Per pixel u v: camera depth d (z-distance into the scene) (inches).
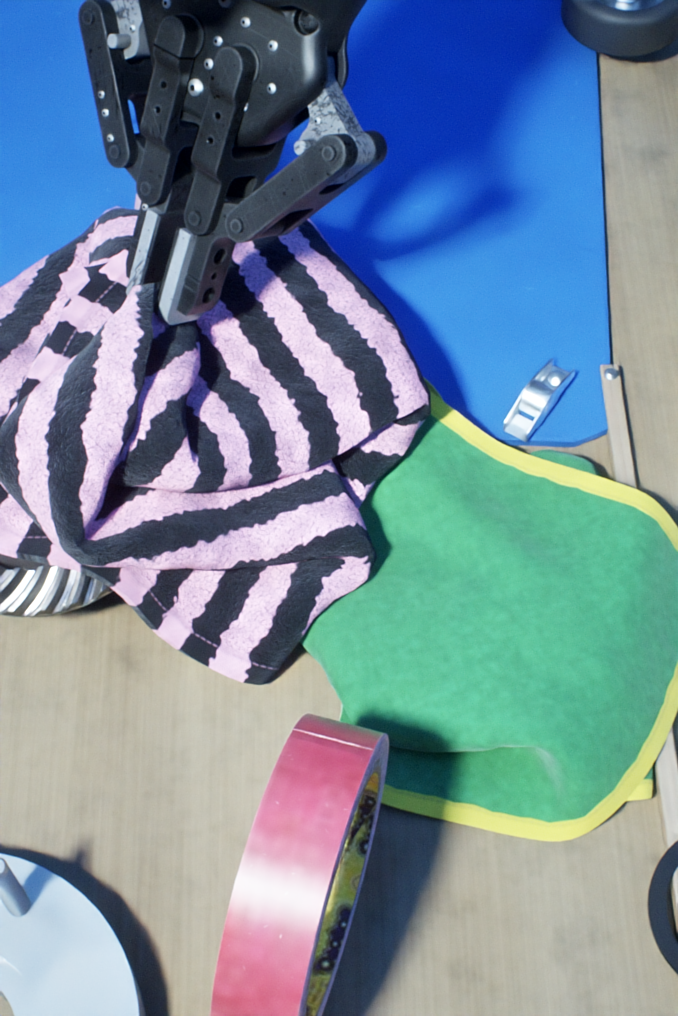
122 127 21.94
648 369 26.56
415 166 28.81
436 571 23.69
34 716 23.34
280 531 22.80
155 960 21.41
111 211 25.65
